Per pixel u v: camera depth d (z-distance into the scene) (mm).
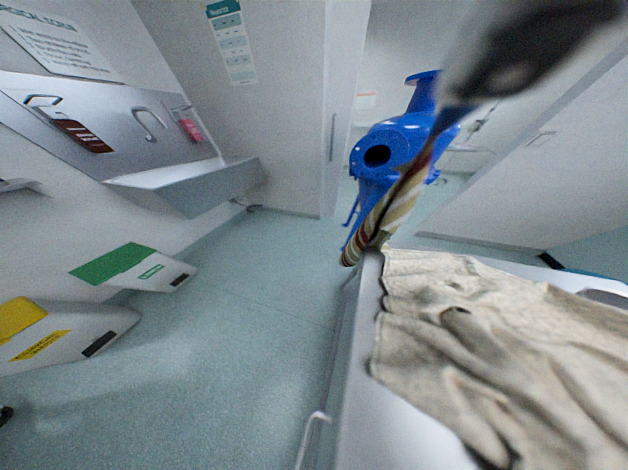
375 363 203
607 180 735
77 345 695
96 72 663
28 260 658
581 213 894
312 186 1358
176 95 935
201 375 708
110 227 856
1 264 607
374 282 322
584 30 65
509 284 261
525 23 68
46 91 579
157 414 615
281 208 1827
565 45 69
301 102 834
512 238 1195
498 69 80
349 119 909
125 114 773
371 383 199
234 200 1154
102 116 711
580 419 154
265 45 687
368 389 194
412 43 1905
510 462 140
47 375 719
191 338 831
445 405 158
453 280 278
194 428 585
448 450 158
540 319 251
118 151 788
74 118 648
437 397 162
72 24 585
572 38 67
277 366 728
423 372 178
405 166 222
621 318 211
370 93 2412
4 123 530
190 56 805
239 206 1774
